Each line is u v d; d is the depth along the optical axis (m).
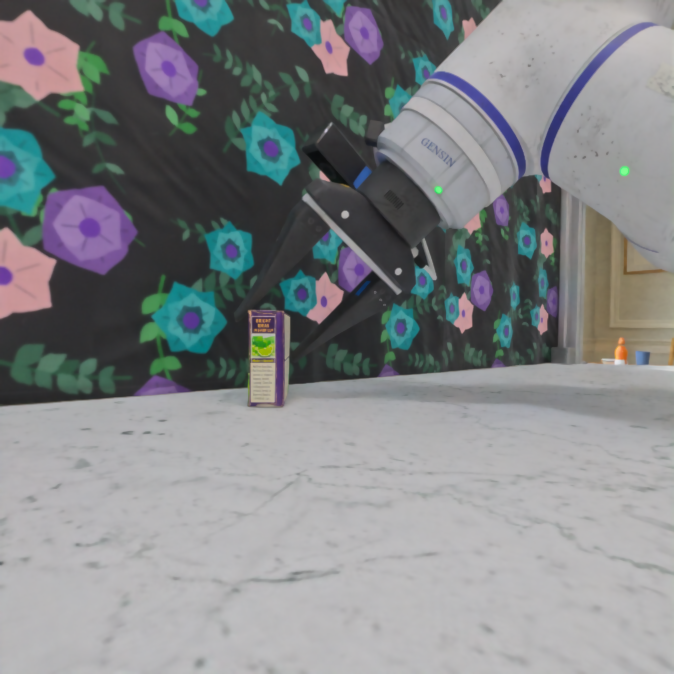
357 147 0.527
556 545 0.115
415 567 0.103
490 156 0.277
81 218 0.331
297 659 0.073
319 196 0.295
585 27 0.241
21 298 0.308
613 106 0.227
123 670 0.069
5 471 0.163
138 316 0.357
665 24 0.266
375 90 0.544
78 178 0.329
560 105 0.248
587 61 0.237
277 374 0.316
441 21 0.633
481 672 0.070
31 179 0.310
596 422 0.284
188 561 0.103
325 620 0.083
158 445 0.207
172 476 0.163
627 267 3.229
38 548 0.107
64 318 0.326
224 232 0.410
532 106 0.261
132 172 0.351
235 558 0.105
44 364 0.318
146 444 0.208
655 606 0.088
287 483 0.159
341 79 0.511
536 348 0.868
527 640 0.078
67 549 0.107
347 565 0.103
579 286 0.909
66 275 0.326
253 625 0.081
